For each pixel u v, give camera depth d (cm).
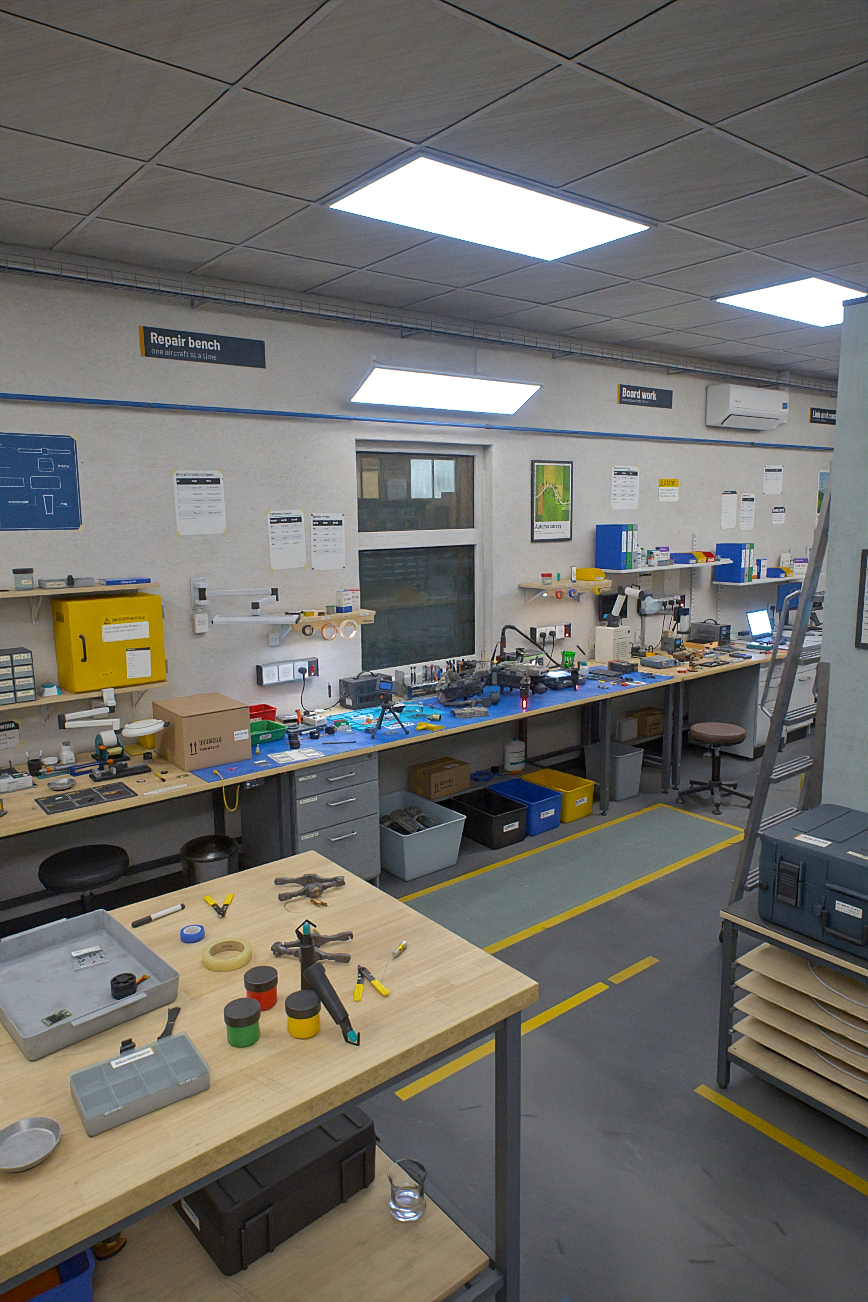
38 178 274.0
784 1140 244.8
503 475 520.6
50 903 381.1
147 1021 162.3
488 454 516.0
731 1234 213.6
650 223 324.7
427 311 467.0
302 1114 139.7
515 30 193.1
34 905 376.8
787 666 315.4
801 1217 218.4
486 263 377.0
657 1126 251.1
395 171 269.3
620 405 580.1
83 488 368.1
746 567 655.1
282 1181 186.8
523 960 344.2
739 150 260.8
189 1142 131.0
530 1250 209.9
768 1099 261.8
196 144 250.4
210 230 327.1
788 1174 232.5
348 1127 202.0
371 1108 260.5
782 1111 256.6
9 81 212.4
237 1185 185.1
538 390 490.8
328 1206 196.8
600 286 419.8
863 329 260.1
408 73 211.3
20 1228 115.7
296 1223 190.9
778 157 265.5
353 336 442.7
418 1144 245.5
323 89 218.8
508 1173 178.7
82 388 362.8
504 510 524.7
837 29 194.7
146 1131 133.4
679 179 283.1
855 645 271.8
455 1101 263.0
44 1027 160.2
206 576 408.3
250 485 416.7
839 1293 197.3
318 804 373.1
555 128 243.4
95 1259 186.3
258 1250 184.6
